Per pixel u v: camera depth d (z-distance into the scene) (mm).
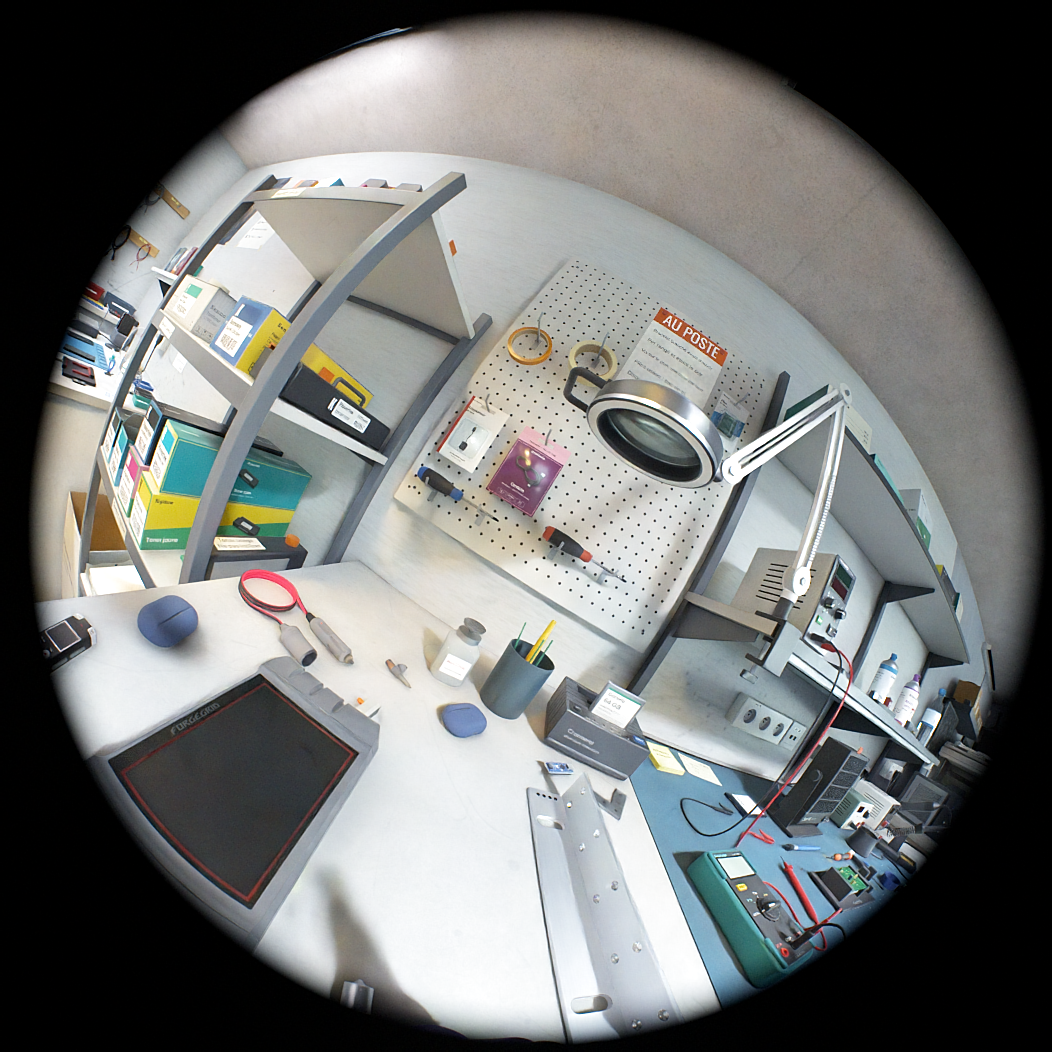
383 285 477
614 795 307
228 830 58
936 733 480
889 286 318
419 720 283
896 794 566
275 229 348
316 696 185
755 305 607
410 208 229
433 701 329
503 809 221
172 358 584
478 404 536
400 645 400
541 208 608
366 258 232
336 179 294
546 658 439
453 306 458
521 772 287
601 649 577
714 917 126
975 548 508
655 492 567
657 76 199
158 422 232
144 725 69
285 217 303
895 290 311
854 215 249
